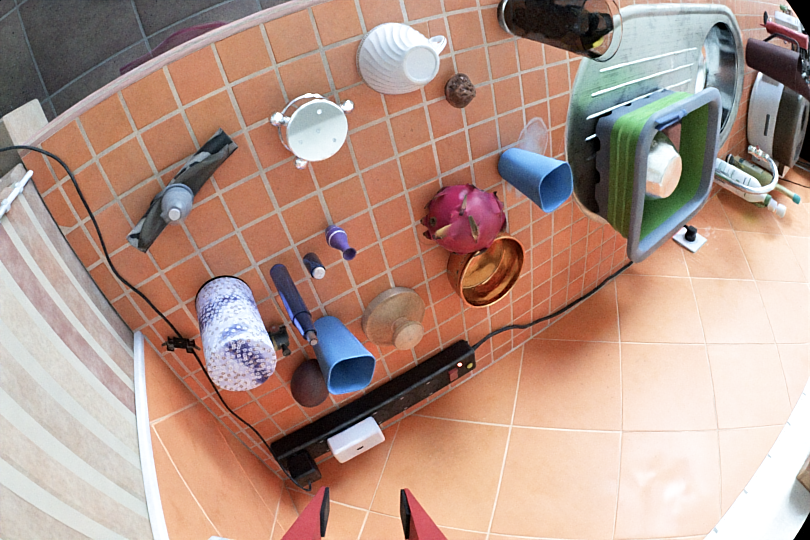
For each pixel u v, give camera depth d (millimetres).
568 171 532
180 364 520
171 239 432
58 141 310
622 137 603
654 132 541
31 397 202
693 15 635
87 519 193
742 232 942
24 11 661
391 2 403
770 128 901
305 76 411
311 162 469
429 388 734
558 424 726
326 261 549
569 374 800
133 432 336
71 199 347
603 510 574
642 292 900
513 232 689
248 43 363
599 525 556
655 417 669
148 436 342
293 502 719
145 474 303
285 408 656
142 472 305
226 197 441
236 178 436
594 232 811
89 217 369
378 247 576
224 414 602
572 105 601
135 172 374
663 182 639
